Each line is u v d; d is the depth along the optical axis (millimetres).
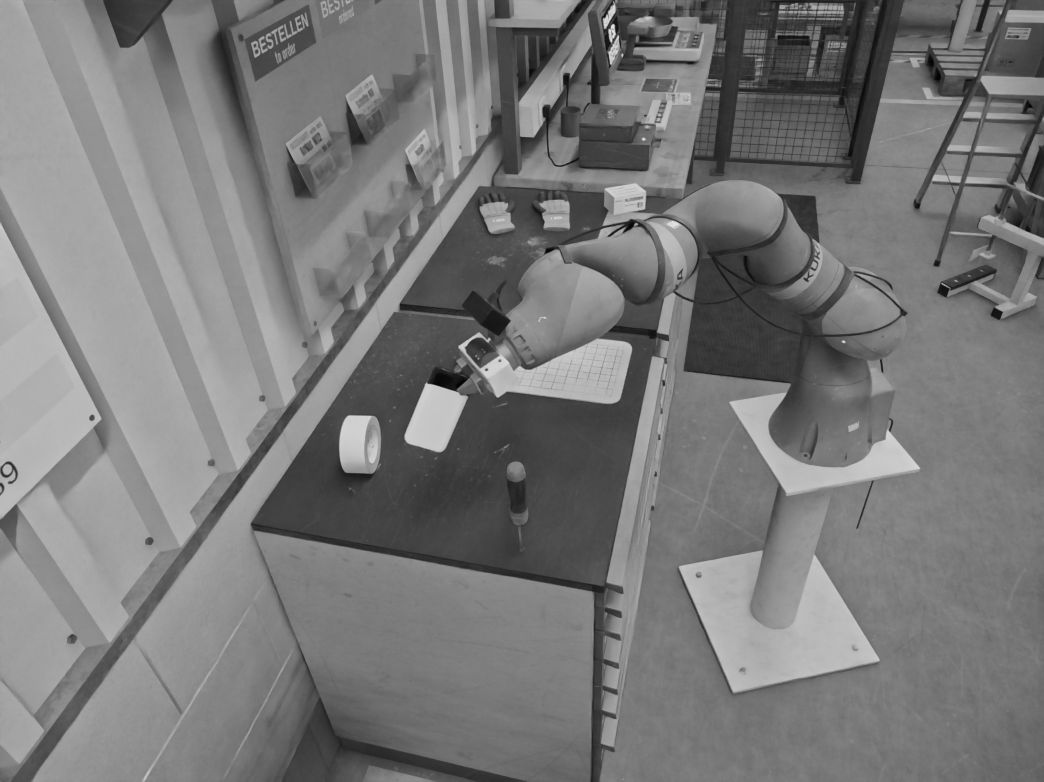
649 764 2023
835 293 1526
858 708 2113
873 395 1778
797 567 2118
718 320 3573
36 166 1002
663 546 2577
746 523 2637
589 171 2784
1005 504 2648
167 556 1321
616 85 3499
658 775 2000
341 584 1570
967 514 2622
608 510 1497
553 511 1502
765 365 3299
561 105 3330
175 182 1260
